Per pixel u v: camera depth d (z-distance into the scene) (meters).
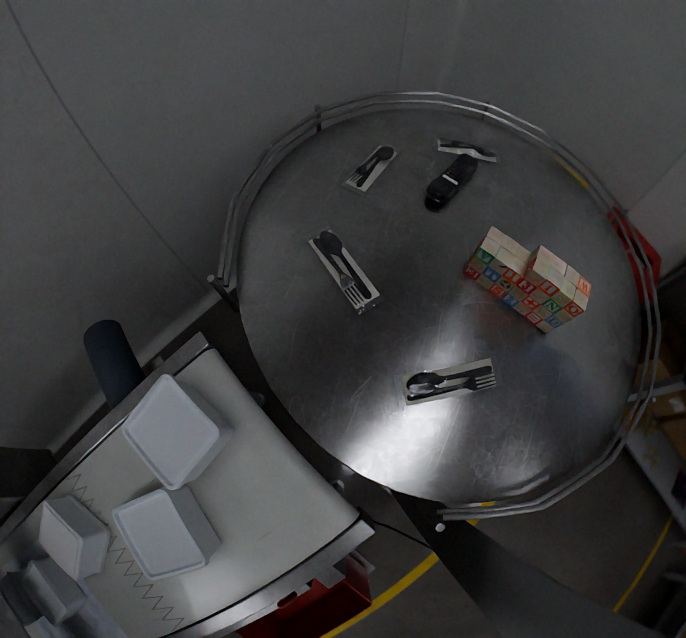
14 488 0.272
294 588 0.282
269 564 0.301
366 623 0.755
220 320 1.321
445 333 0.498
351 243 0.569
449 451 0.418
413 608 0.784
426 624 0.737
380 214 0.598
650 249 0.891
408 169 0.655
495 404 0.446
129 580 0.256
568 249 0.576
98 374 0.395
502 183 0.650
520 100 1.082
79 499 0.306
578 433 0.413
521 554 0.859
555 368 0.467
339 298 0.523
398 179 0.640
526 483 0.385
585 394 0.443
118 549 0.279
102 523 0.293
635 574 0.638
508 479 0.391
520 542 0.887
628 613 0.496
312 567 0.299
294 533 0.324
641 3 0.325
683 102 0.451
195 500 0.330
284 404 0.450
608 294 0.530
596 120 0.842
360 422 0.440
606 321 0.503
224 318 1.325
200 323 1.313
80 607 0.193
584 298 0.394
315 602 0.561
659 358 0.792
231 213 0.533
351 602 0.483
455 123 0.748
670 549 0.633
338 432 0.433
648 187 0.805
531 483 0.384
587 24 0.568
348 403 0.452
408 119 0.744
